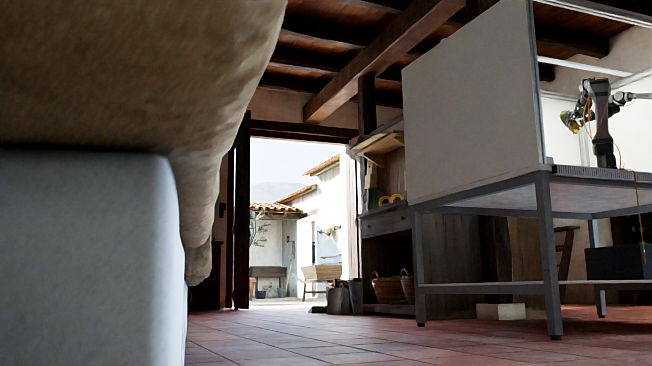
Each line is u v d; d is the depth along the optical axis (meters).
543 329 2.794
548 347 1.979
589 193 2.960
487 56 2.685
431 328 2.985
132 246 0.322
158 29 0.195
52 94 0.259
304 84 7.200
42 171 0.320
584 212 3.734
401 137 4.845
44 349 0.303
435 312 3.749
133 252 0.321
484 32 2.716
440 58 3.051
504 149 2.536
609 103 3.113
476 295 3.885
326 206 13.757
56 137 0.316
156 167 0.336
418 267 3.175
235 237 6.846
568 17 5.687
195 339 2.540
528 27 2.452
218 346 2.205
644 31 5.772
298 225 15.631
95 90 0.252
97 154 0.331
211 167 0.461
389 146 5.179
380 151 5.363
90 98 0.263
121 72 0.230
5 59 0.222
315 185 14.460
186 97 0.258
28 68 0.229
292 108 7.656
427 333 2.666
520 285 2.416
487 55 2.685
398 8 5.081
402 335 2.577
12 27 0.196
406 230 4.086
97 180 0.325
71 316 0.308
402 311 4.007
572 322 3.284
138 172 0.331
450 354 1.820
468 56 2.822
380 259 4.760
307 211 14.970
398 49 5.365
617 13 2.704
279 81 7.057
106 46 0.208
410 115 3.306
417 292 3.156
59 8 0.184
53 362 0.302
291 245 16.033
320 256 13.936
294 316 4.564
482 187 2.687
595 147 2.592
